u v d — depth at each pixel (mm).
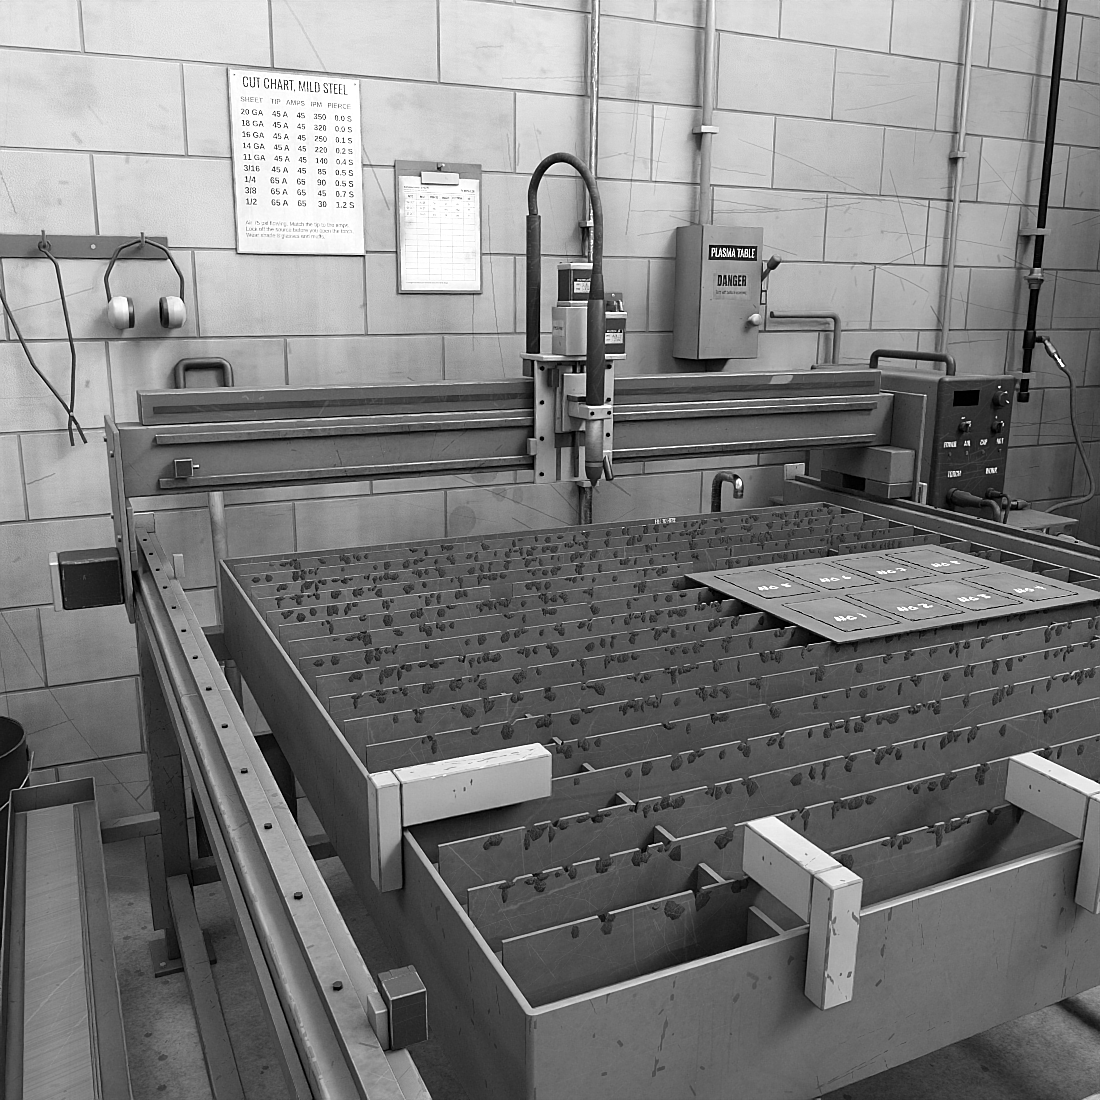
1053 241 3577
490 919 858
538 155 2741
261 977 764
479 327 2775
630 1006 740
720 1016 779
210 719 1151
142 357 2443
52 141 2270
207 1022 1665
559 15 2684
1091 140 3553
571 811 1054
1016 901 901
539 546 2007
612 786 1069
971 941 886
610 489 3049
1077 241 3625
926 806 1051
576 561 1960
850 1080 859
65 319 2317
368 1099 603
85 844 1764
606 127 2804
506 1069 753
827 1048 838
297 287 2557
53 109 2258
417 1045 1908
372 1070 625
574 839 970
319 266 2568
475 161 2675
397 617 1587
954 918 870
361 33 2491
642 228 2913
